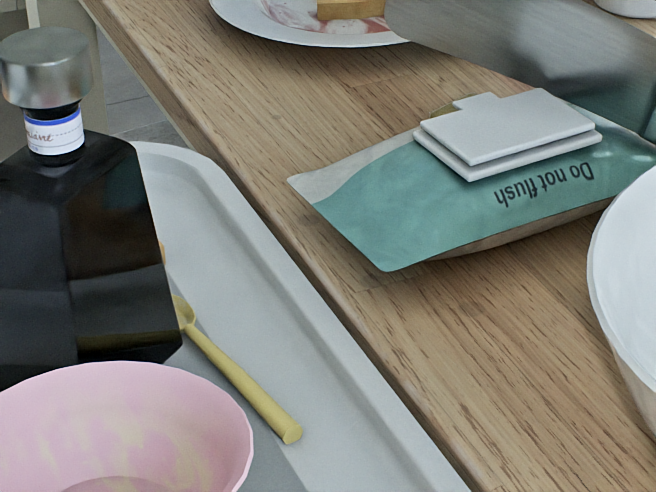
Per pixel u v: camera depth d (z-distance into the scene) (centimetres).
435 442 73.4
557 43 86.0
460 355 77.0
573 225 86.6
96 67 160.2
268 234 88.1
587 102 87.3
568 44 85.7
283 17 109.9
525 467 69.9
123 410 72.9
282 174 92.6
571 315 79.5
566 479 69.1
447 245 80.4
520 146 82.2
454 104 86.5
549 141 83.0
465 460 70.7
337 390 78.6
